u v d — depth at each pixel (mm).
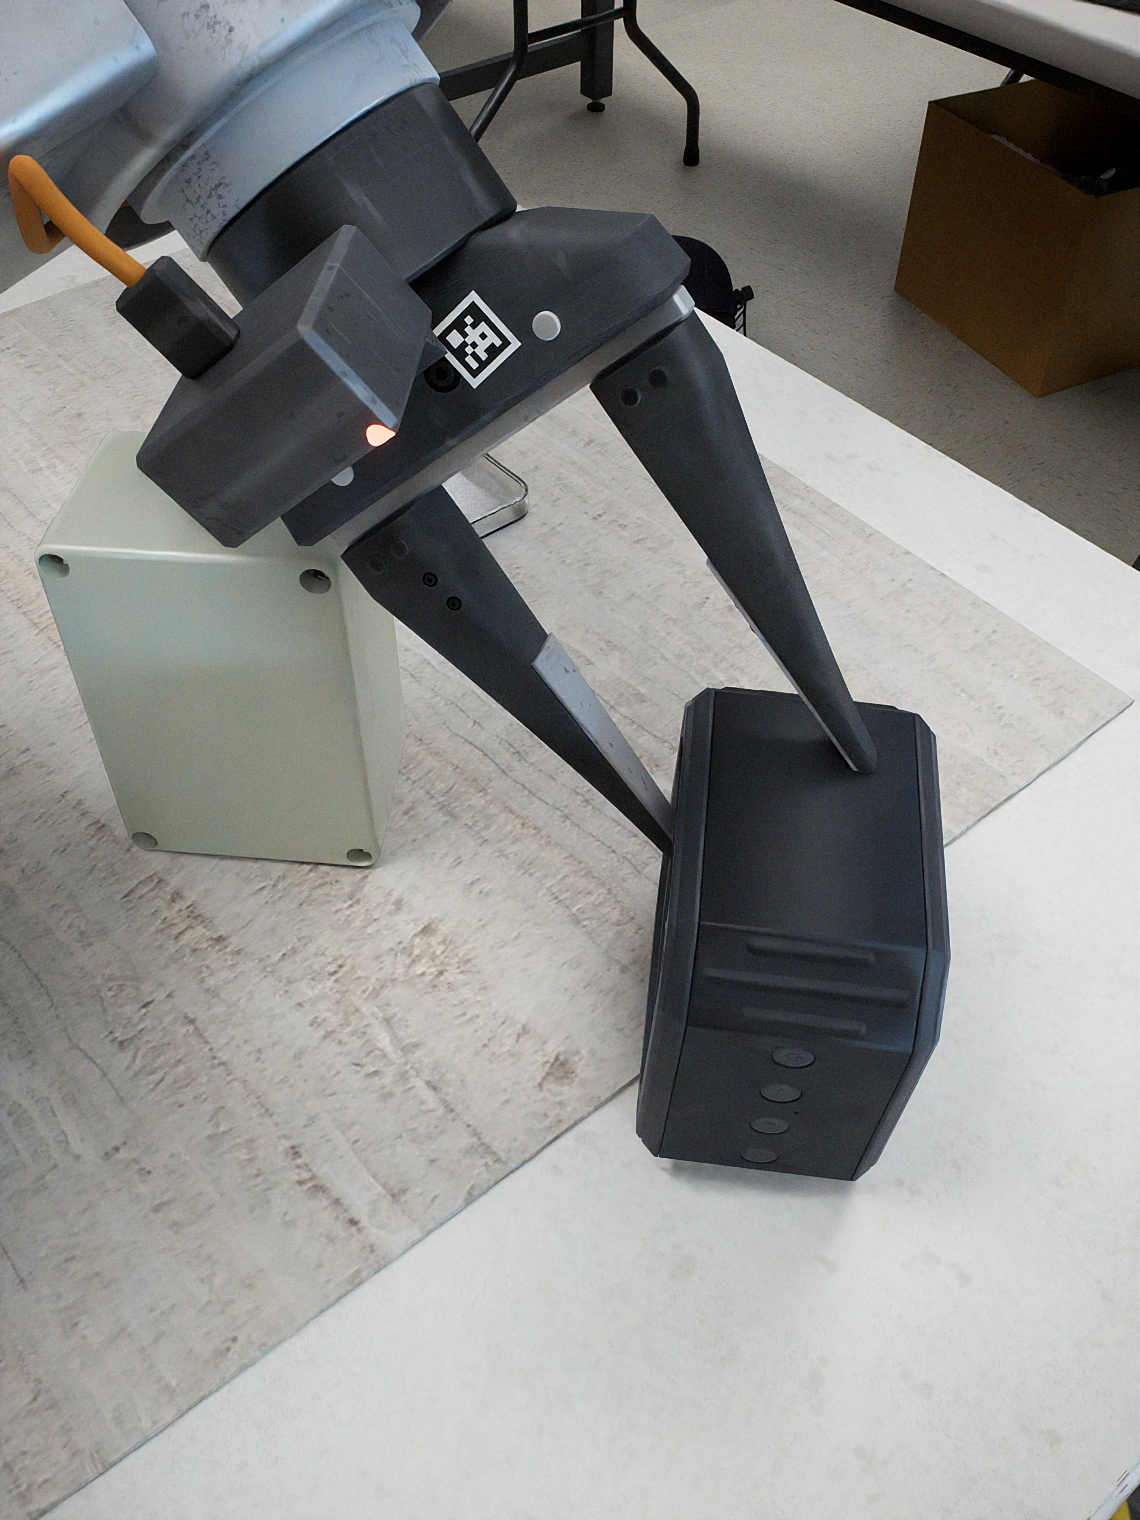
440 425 286
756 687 481
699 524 293
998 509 556
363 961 403
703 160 2729
